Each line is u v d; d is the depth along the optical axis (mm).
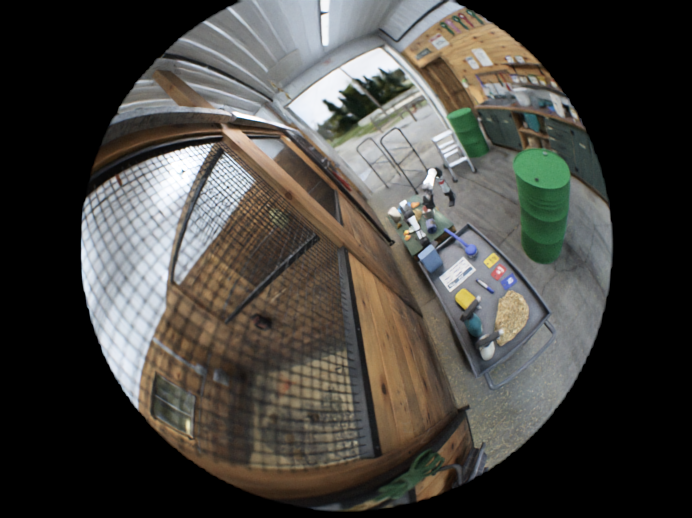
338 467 144
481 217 1797
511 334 435
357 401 390
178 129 332
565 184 351
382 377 528
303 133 3490
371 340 657
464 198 2198
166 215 2357
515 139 1475
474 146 2297
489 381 370
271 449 1118
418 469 98
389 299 1177
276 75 1982
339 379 1743
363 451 229
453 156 3024
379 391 457
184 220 959
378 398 426
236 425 1432
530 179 646
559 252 700
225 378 1974
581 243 435
